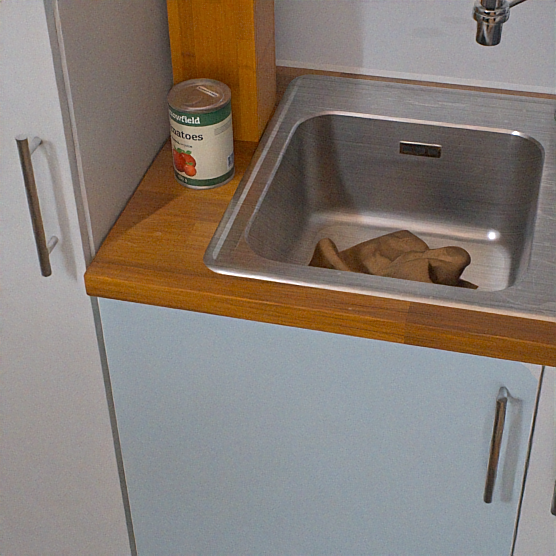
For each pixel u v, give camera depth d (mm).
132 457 1464
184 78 1423
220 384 1339
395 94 1541
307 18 1566
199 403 1369
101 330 1357
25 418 1472
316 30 1574
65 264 1286
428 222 1563
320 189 1568
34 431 1483
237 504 1467
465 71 1554
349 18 1550
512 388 1227
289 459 1389
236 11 1351
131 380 1375
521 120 1480
